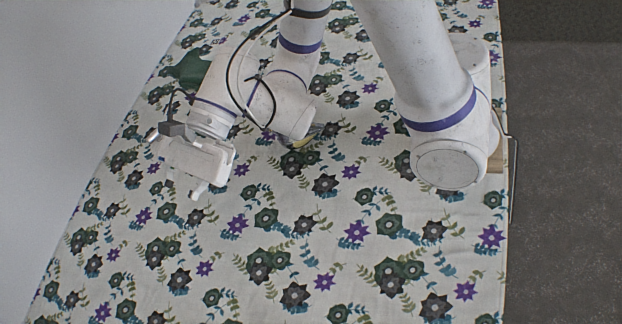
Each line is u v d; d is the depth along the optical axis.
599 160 2.097
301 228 1.235
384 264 1.109
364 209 1.220
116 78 1.700
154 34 1.894
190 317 1.153
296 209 1.276
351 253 1.152
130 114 1.758
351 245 1.165
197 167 1.025
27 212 1.322
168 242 1.321
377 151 1.325
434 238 1.115
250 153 1.450
